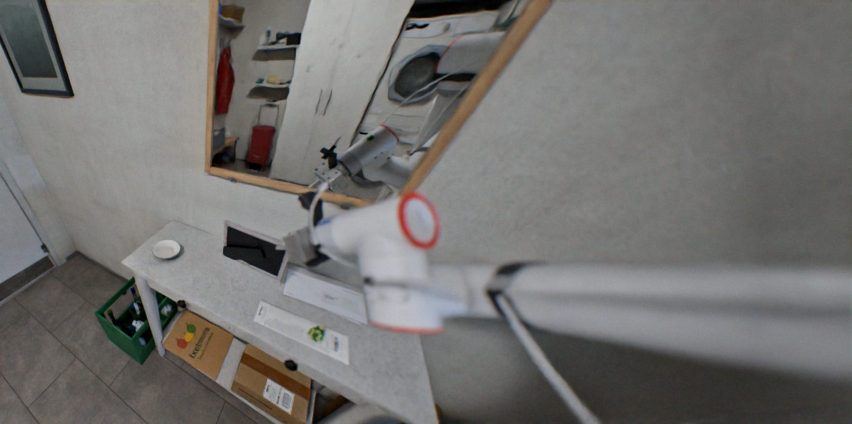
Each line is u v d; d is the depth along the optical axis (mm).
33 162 1490
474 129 396
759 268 150
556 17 304
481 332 571
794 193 284
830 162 264
